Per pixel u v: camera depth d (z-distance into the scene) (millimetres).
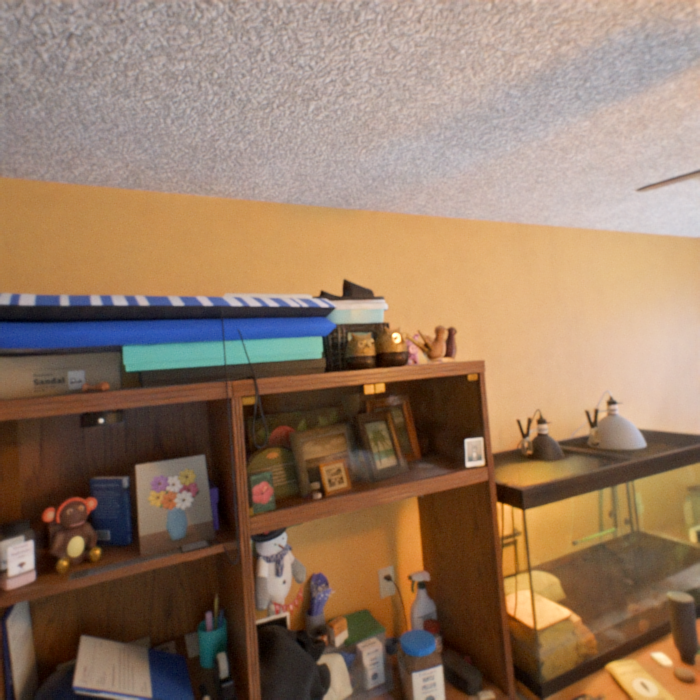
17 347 995
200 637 1320
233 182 1566
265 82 1039
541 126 1345
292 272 1791
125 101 1073
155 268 1577
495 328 2220
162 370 1166
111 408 1042
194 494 1243
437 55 994
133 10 815
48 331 997
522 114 1269
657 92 1218
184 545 1162
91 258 1496
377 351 1412
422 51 977
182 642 1447
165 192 1608
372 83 1073
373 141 1352
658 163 1702
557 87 1153
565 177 1762
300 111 1166
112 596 1409
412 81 1078
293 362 1318
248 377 1204
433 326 2063
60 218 1467
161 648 1422
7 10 799
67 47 893
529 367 2299
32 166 1355
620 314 2627
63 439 1381
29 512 1335
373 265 1950
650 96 1234
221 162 1412
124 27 852
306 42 923
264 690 1226
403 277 2011
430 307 2063
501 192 1868
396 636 1880
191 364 1192
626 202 2139
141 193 1574
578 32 961
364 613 1778
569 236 2487
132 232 1554
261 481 1188
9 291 1397
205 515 1225
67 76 975
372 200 1841
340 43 934
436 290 2084
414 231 2053
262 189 1644
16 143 1224
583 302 2501
